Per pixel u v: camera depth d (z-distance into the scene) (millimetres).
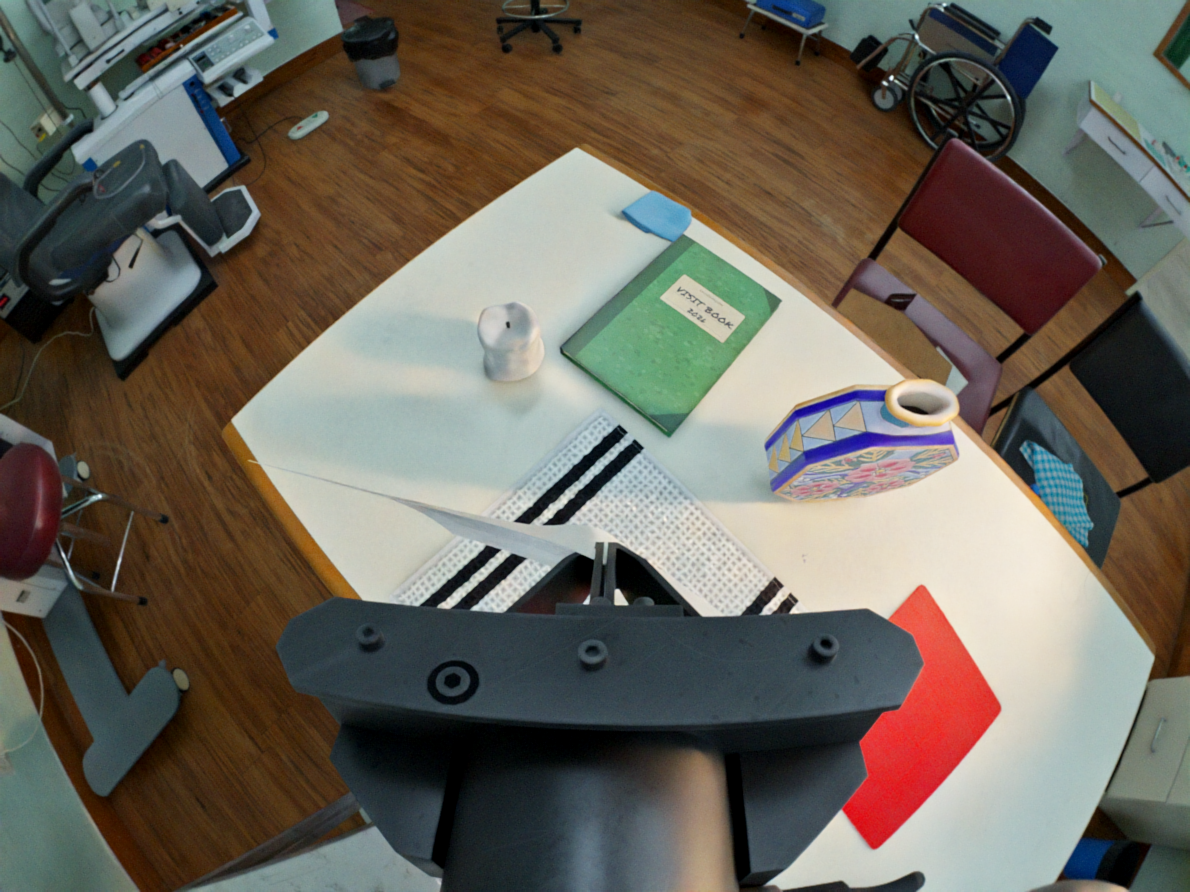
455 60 2117
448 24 2294
